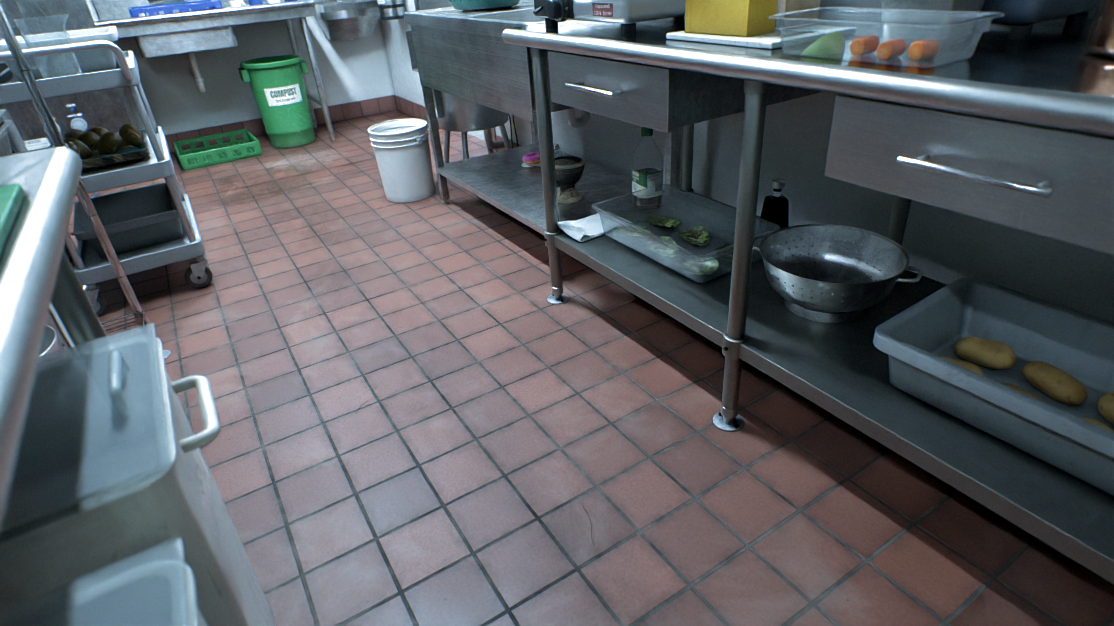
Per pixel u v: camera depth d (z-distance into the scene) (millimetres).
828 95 1822
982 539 1246
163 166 2259
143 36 3656
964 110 827
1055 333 1266
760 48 1175
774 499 1372
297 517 1418
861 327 1475
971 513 1302
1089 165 749
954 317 1378
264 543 1359
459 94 2511
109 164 2321
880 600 1148
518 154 3162
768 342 1447
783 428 1567
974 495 1058
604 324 2058
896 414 1204
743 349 1446
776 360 1383
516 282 2365
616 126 2747
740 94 1464
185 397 1856
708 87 1402
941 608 1126
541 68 1821
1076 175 764
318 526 1391
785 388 1705
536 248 2624
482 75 2280
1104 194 746
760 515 1336
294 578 1276
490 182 2800
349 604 1215
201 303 2389
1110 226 751
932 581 1174
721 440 1545
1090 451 993
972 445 1119
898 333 1256
